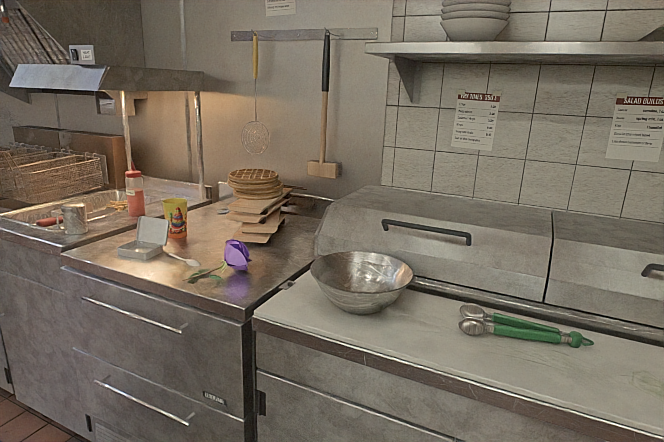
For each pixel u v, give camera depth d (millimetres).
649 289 920
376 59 1601
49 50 2017
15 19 1957
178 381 1202
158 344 1200
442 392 852
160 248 1347
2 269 1567
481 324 915
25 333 1609
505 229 1088
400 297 1091
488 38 1258
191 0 1889
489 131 1492
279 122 1847
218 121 1986
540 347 896
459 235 1059
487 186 1545
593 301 958
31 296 1524
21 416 1876
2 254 1541
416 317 998
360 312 977
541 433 784
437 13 1476
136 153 2270
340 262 1122
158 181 2059
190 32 1933
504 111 1464
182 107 2059
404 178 1672
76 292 1314
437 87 1536
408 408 896
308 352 977
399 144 1647
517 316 1018
